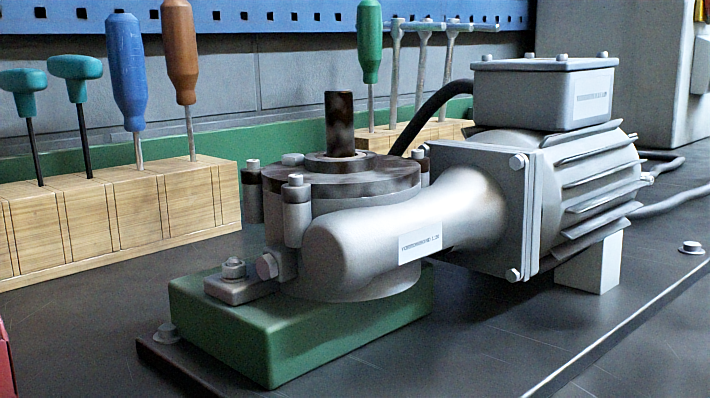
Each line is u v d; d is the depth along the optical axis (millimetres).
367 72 779
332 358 349
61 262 526
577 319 395
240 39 773
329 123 359
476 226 372
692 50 1021
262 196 371
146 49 692
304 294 347
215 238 623
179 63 596
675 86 1008
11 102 606
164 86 713
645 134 1055
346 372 339
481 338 373
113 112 677
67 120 645
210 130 734
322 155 369
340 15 850
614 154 446
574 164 408
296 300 347
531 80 408
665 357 371
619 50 1060
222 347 347
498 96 427
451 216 357
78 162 627
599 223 419
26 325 437
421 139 831
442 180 387
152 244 582
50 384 359
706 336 395
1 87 535
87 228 537
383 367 343
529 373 333
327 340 343
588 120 420
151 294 486
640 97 1049
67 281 518
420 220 340
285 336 321
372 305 365
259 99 806
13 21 576
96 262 547
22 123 616
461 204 366
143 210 570
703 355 372
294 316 327
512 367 340
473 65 436
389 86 972
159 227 584
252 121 804
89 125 661
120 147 655
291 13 821
